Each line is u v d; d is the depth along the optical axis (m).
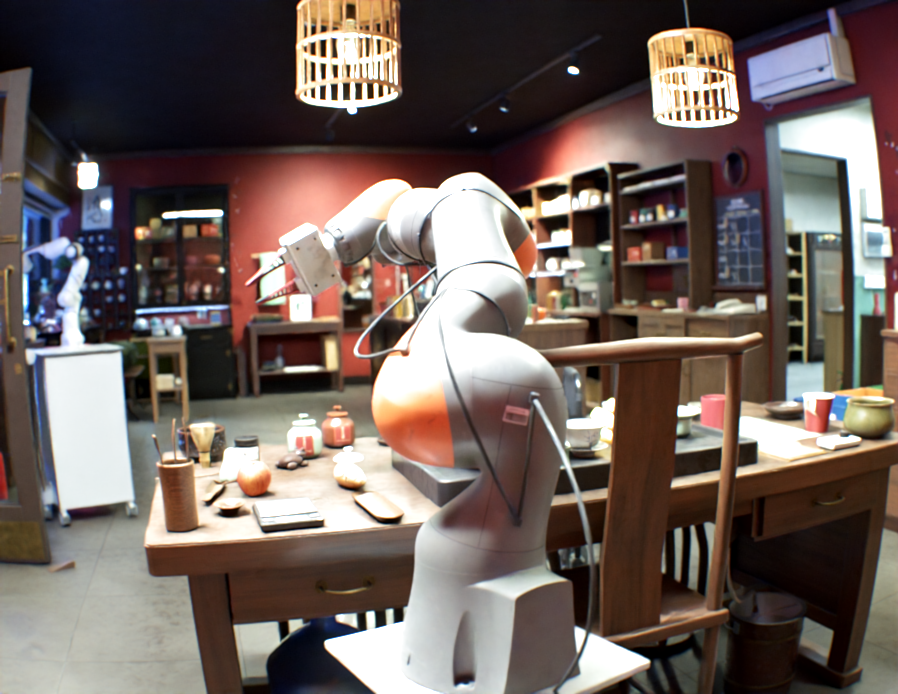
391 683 0.956
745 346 1.406
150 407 7.617
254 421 6.713
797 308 9.806
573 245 6.967
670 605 1.532
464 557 0.941
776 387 4.806
